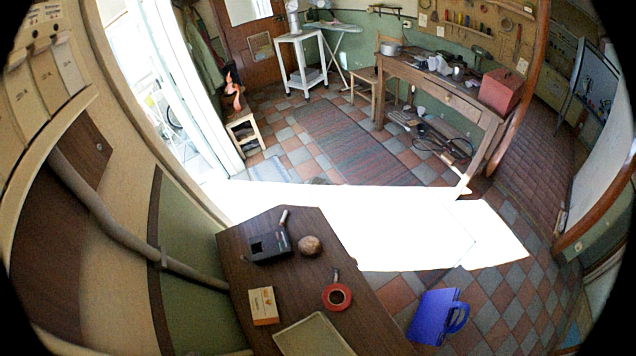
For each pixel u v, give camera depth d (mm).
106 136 187
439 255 1029
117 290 109
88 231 106
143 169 278
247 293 351
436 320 585
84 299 56
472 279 851
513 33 572
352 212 1379
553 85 1417
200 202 484
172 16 767
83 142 120
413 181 1450
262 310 309
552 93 1513
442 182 1394
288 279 366
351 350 230
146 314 129
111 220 137
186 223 365
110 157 189
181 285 235
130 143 256
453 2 847
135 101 281
